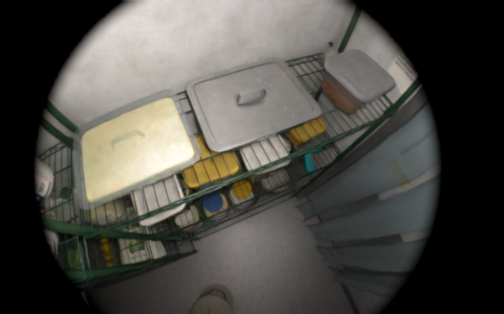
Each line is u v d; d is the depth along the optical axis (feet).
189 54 1.640
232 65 1.959
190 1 1.221
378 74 1.595
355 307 4.554
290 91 1.640
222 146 1.406
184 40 1.498
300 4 1.552
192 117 2.446
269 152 2.401
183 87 1.956
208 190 1.548
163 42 1.434
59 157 1.948
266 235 5.715
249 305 4.946
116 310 4.778
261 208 6.043
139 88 1.726
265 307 4.919
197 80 1.683
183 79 1.864
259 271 5.312
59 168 2.097
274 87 1.659
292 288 5.109
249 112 1.547
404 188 2.578
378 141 2.413
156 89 1.828
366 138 2.609
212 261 5.428
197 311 3.865
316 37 2.013
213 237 5.699
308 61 2.242
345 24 1.945
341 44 2.103
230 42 1.695
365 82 1.539
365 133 2.353
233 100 1.599
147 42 1.373
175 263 5.396
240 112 1.547
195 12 1.317
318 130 2.875
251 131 1.473
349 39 2.156
